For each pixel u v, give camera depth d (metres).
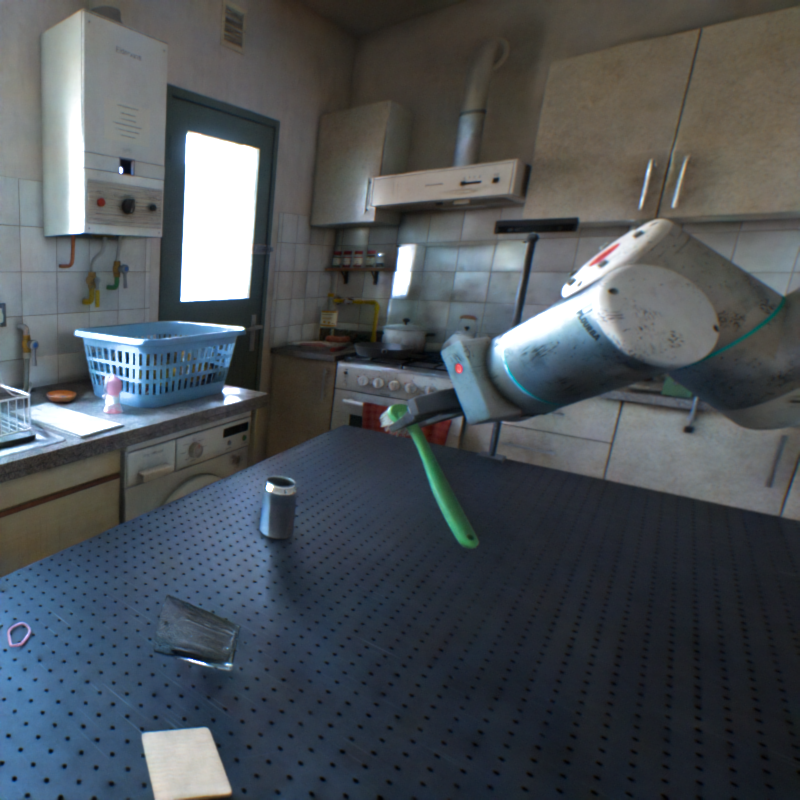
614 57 1.917
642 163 1.903
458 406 0.661
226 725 0.635
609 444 1.891
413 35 2.657
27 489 1.224
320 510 1.206
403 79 2.719
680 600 0.877
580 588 0.910
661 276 0.454
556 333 0.494
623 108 1.919
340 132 2.684
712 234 2.010
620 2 2.105
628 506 1.228
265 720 0.643
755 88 1.691
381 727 0.633
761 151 1.700
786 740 0.616
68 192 1.661
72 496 1.321
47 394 1.694
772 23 1.648
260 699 0.674
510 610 0.851
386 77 2.777
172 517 1.171
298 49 2.539
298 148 2.688
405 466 1.477
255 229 2.582
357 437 1.734
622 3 2.101
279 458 1.539
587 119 1.994
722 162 1.764
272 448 2.970
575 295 0.488
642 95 1.878
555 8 2.250
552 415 2.002
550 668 0.727
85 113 1.556
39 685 0.696
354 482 1.365
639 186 1.917
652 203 1.898
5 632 0.798
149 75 1.687
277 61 2.451
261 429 2.947
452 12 2.523
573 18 2.213
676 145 1.835
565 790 0.556
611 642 0.778
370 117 2.567
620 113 1.926
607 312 0.448
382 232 2.902
